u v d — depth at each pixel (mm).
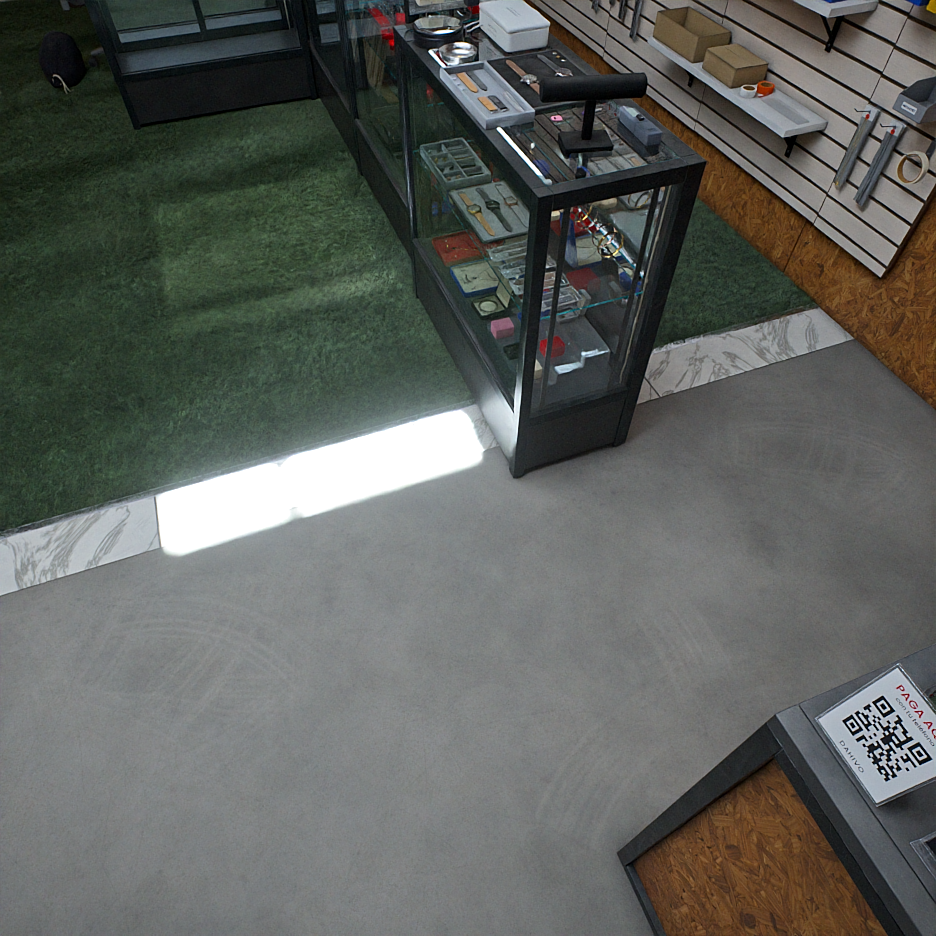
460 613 1803
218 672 1706
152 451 2157
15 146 3431
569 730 1610
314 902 1397
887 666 731
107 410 2270
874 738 634
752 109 2344
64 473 2101
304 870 1433
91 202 3090
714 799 905
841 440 2173
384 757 1575
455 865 1437
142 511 2015
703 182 3016
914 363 2277
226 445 2169
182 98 3506
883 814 640
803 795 693
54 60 3734
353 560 1907
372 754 1579
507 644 1747
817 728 690
